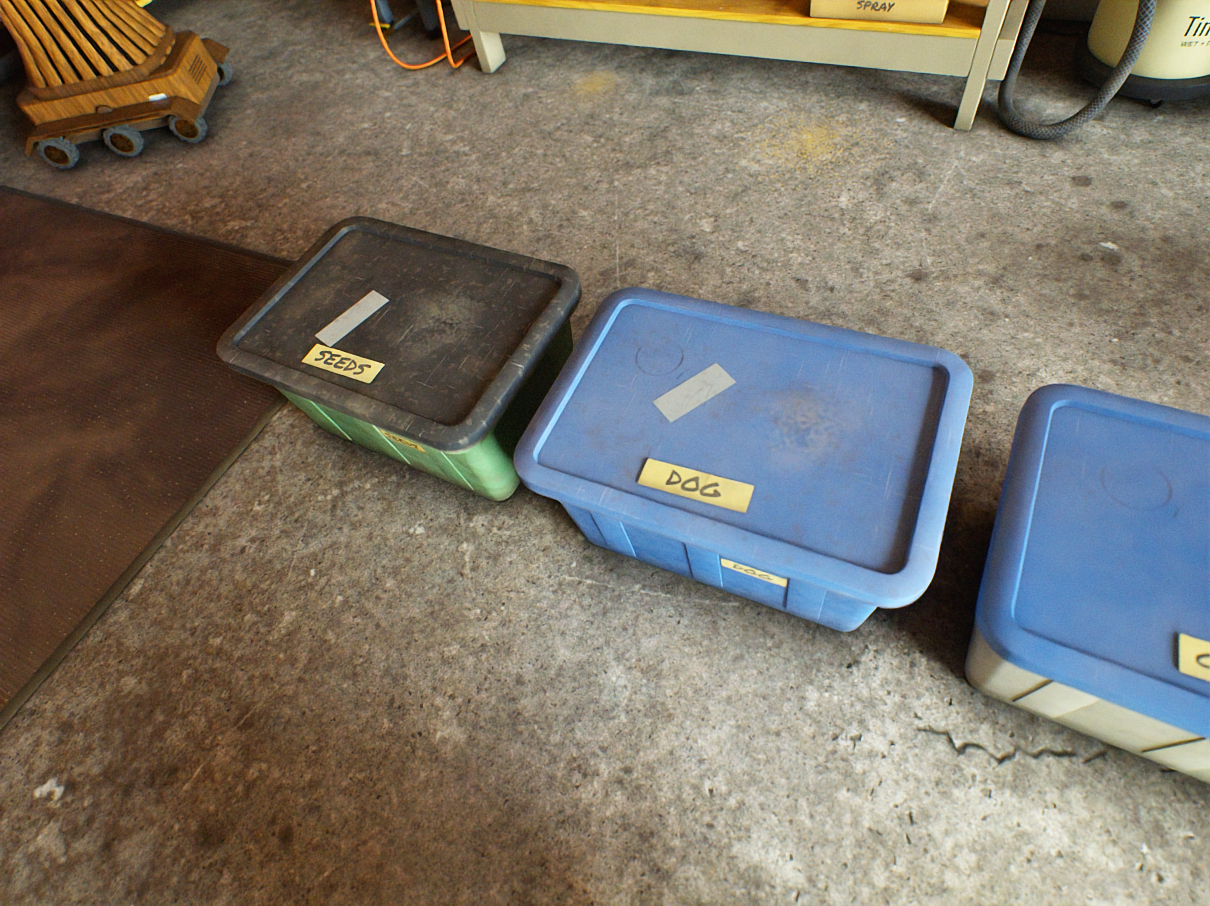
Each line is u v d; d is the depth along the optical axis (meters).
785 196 1.634
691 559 1.016
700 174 1.729
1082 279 1.361
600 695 1.037
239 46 2.573
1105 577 0.766
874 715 0.968
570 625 1.106
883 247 1.491
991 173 1.577
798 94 1.869
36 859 1.018
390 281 1.237
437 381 1.081
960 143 1.653
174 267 1.815
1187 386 1.193
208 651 1.171
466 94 2.126
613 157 1.825
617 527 1.027
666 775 0.962
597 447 0.965
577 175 1.802
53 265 1.903
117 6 2.036
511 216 1.742
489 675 1.079
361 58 2.371
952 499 1.136
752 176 1.695
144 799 1.046
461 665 1.094
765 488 0.890
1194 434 0.845
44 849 1.025
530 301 1.155
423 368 1.101
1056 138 1.614
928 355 0.964
